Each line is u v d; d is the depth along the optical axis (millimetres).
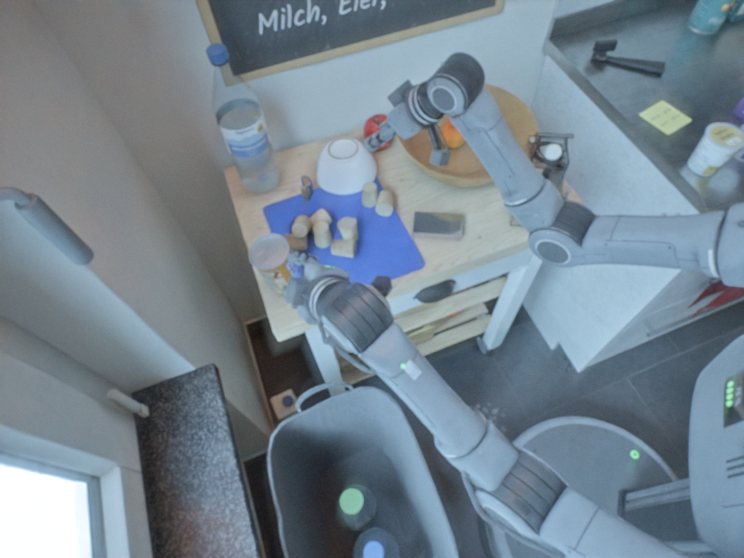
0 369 513
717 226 608
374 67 1041
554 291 1531
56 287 577
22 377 544
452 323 1557
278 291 876
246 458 1472
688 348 1679
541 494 554
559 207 763
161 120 951
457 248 941
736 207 608
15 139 506
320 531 1077
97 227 649
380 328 536
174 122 966
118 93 875
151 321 731
